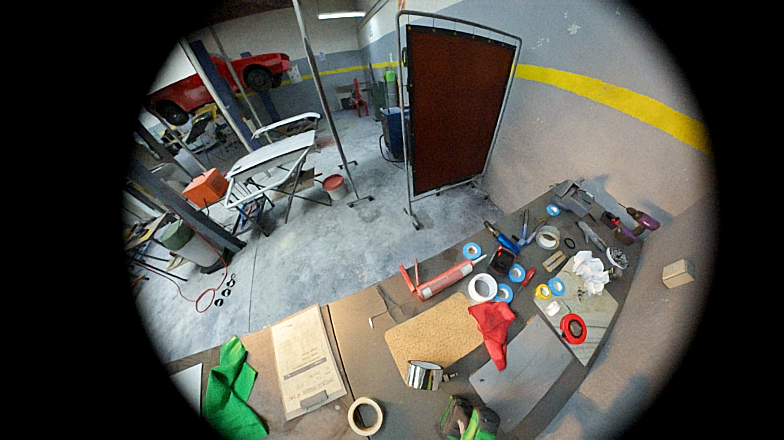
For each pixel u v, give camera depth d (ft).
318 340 1.406
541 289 1.791
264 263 4.833
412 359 1.353
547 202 2.879
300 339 1.386
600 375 0.951
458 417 0.875
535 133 4.031
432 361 1.340
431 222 6.227
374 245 5.540
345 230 5.946
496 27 3.282
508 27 3.029
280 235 5.702
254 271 4.584
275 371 1.132
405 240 5.691
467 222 6.227
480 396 1.069
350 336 1.482
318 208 6.722
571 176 3.561
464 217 6.395
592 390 0.876
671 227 1.607
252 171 4.114
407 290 1.855
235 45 8.529
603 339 1.269
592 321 1.430
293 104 15.768
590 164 3.005
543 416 0.906
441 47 2.470
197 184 3.048
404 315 1.662
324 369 1.223
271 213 6.522
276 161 4.400
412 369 1.089
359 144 10.961
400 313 1.676
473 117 4.151
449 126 4.036
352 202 6.566
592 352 1.203
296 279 4.564
